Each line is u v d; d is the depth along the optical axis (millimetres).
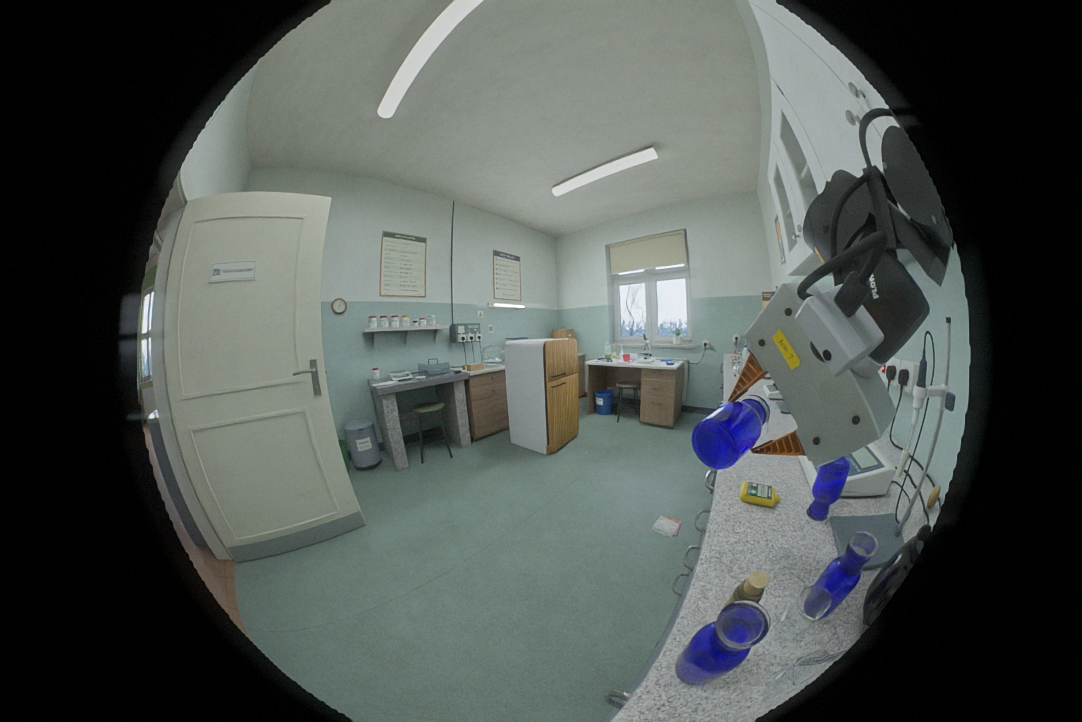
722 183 2085
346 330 1827
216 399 440
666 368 2459
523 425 2289
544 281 4032
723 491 356
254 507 511
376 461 1791
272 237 650
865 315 54
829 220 81
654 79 944
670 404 2483
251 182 761
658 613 614
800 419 123
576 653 483
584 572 901
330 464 953
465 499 1484
